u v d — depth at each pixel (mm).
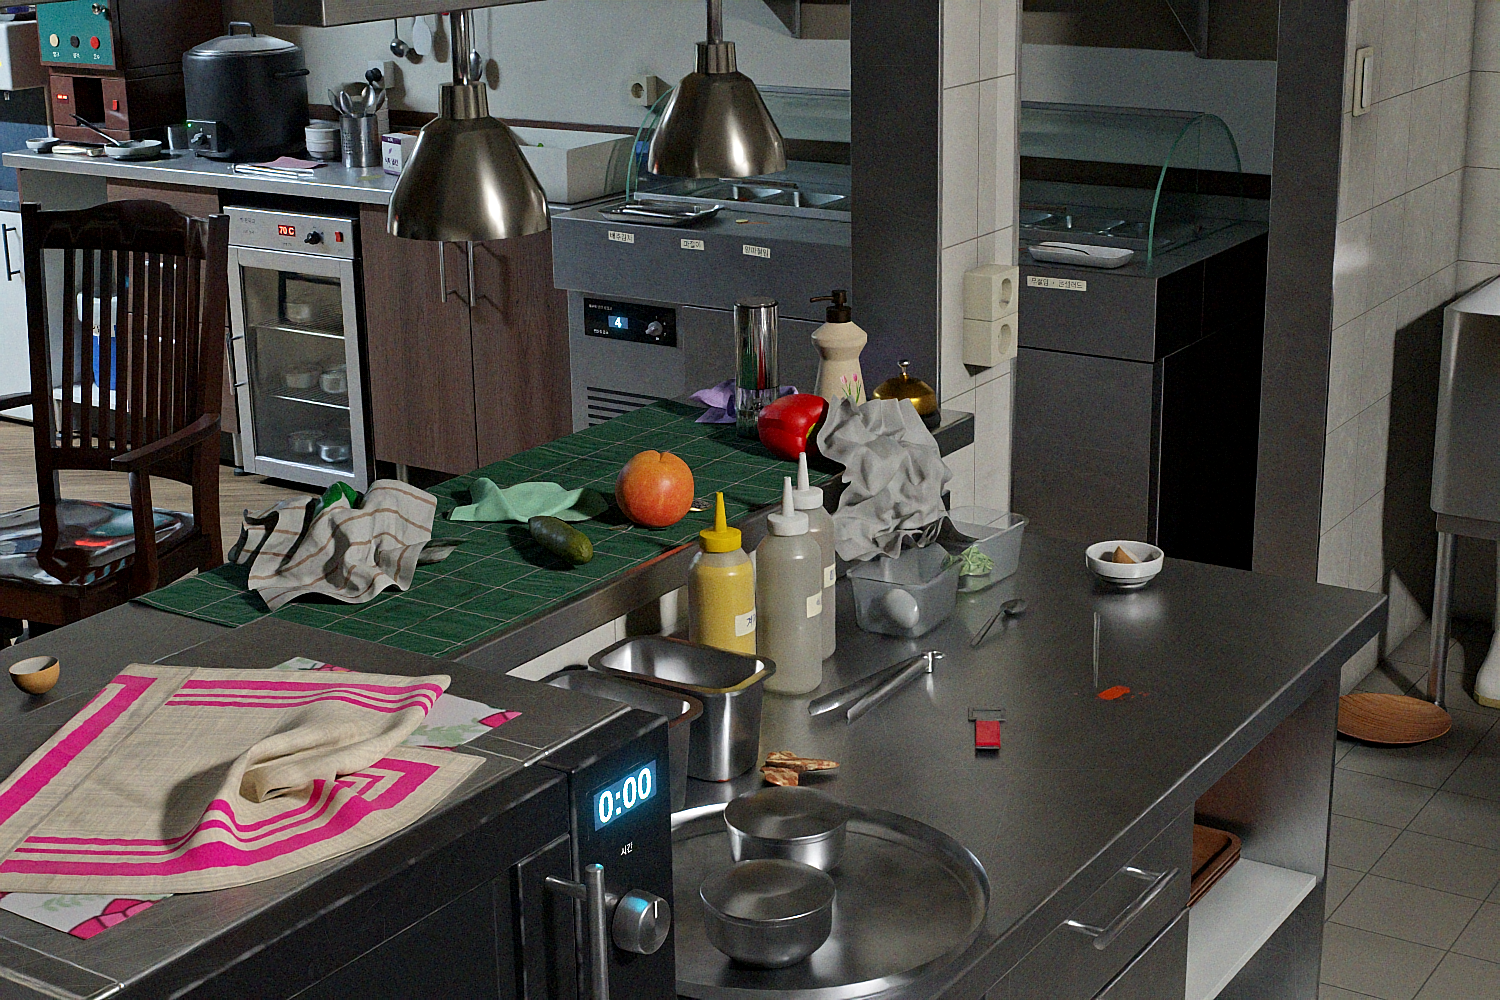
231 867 1323
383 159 5841
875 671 2414
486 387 5607
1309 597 2616
